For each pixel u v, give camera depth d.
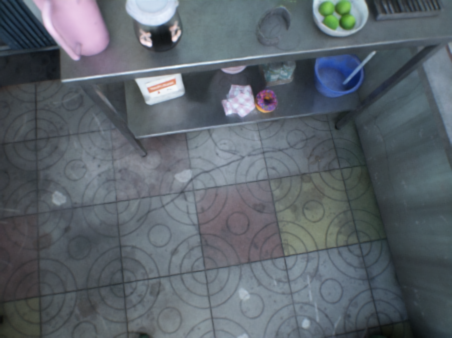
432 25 0.721
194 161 1.382
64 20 0.546
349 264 1.300
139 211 1.320
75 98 1.434
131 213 1.316
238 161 1.390
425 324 1.154
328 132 1.442
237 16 0.705
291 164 1.397
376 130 1.296
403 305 1.268
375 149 1.325
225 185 1.362
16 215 1.295
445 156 0.948
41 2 0.502
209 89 1.229
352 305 1.260
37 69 1.462
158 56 0.672
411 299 1.220
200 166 1.378
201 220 1.321
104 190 1.335
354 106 1.236
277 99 1.230
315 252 1.307
